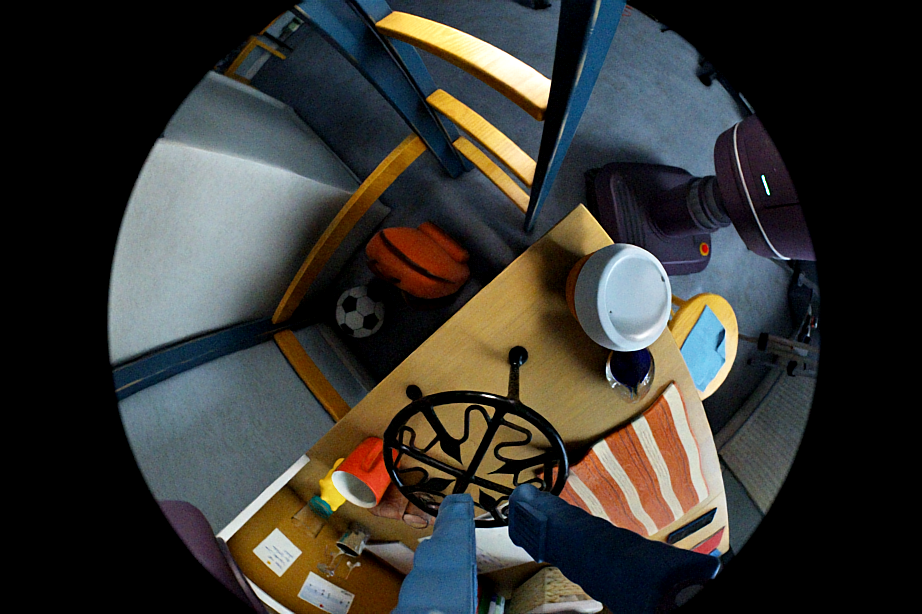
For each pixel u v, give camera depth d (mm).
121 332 198
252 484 458
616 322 184
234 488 400
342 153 1038
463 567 63
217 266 472
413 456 253
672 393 284
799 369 369
